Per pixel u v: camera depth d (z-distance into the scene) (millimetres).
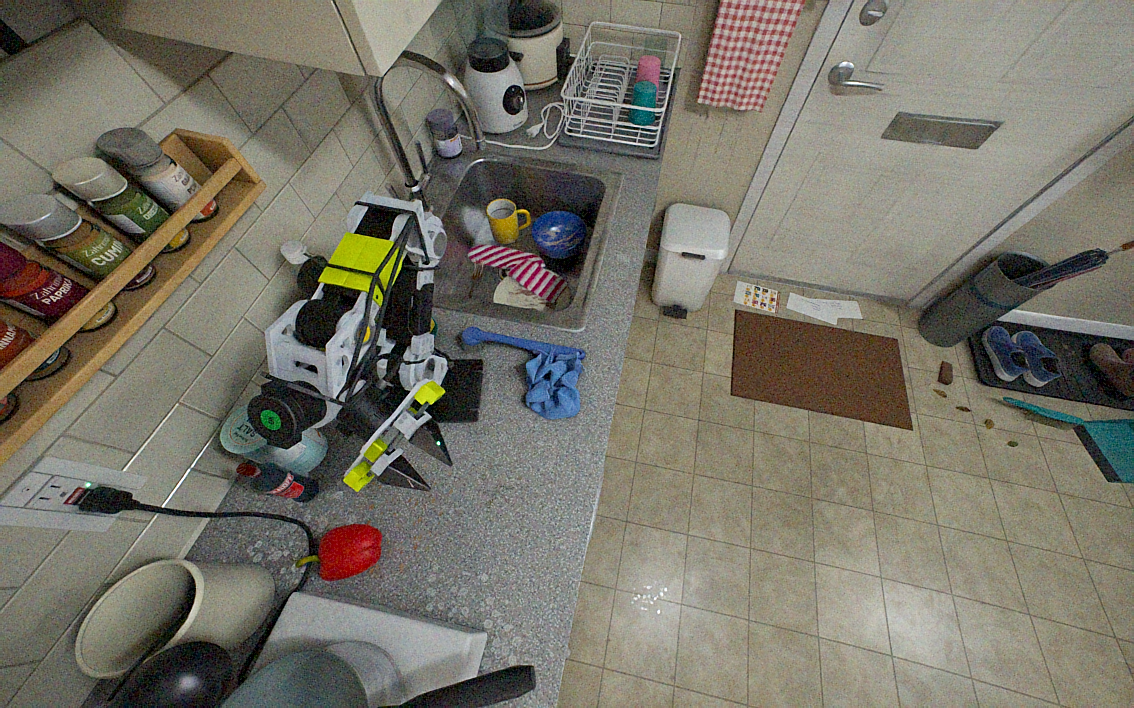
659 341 1939
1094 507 1644
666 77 1297
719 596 1457
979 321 1778
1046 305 1921
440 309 893
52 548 516
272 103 661
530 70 1212
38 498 489
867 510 1608
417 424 509
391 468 516
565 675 1341
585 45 1363
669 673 1351
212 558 661
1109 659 1423
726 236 1691
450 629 564
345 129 814
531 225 1249
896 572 1510
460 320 881
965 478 1678
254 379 720
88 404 515
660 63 1148
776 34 1182
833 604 1456
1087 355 1938
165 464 609
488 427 773
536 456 750
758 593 1465
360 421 504
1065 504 1645
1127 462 1729
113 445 546
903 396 1833
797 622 1427
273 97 661
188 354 608
